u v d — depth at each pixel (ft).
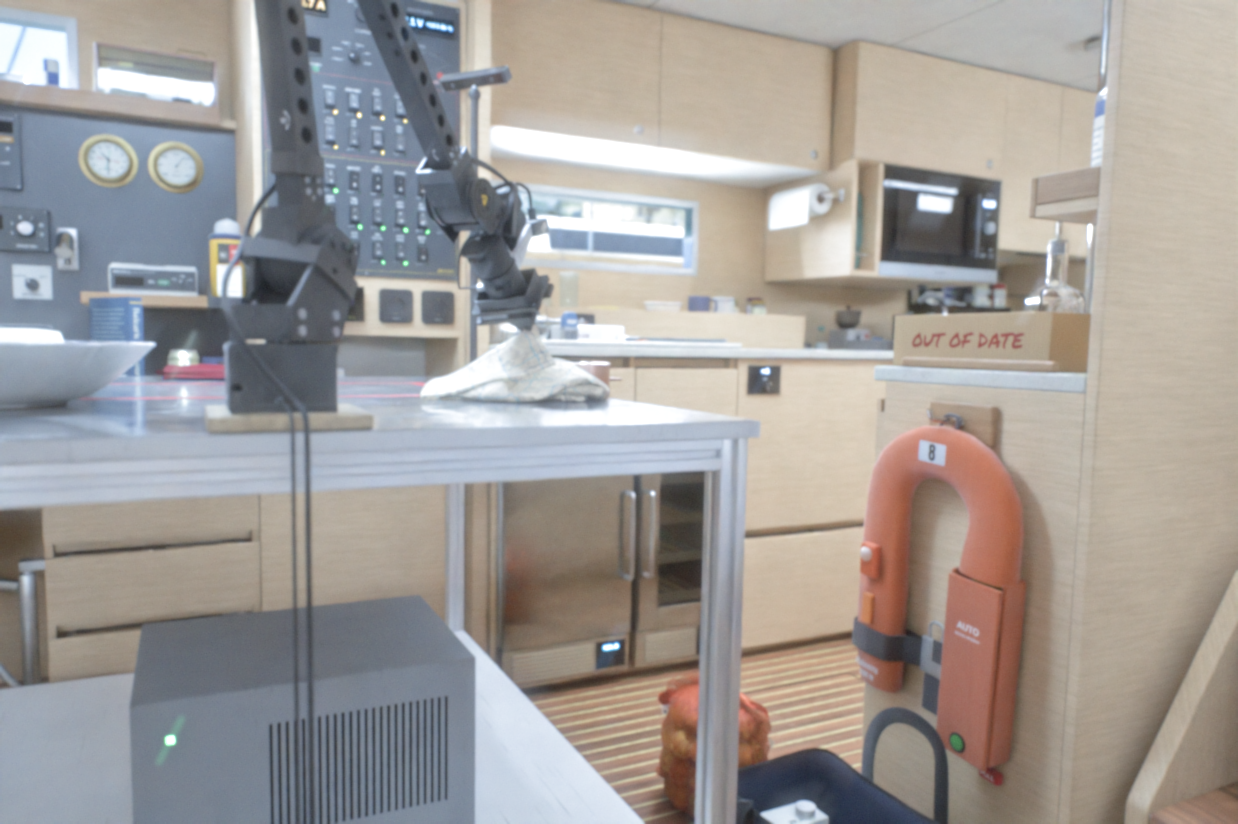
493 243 3.918
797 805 4.536
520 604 7.395
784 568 8.735
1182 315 3.963
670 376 7.952
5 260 7.374
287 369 2.732
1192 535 4.147
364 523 7.153
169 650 4.108
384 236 7.006
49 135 7.436
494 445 2.903
